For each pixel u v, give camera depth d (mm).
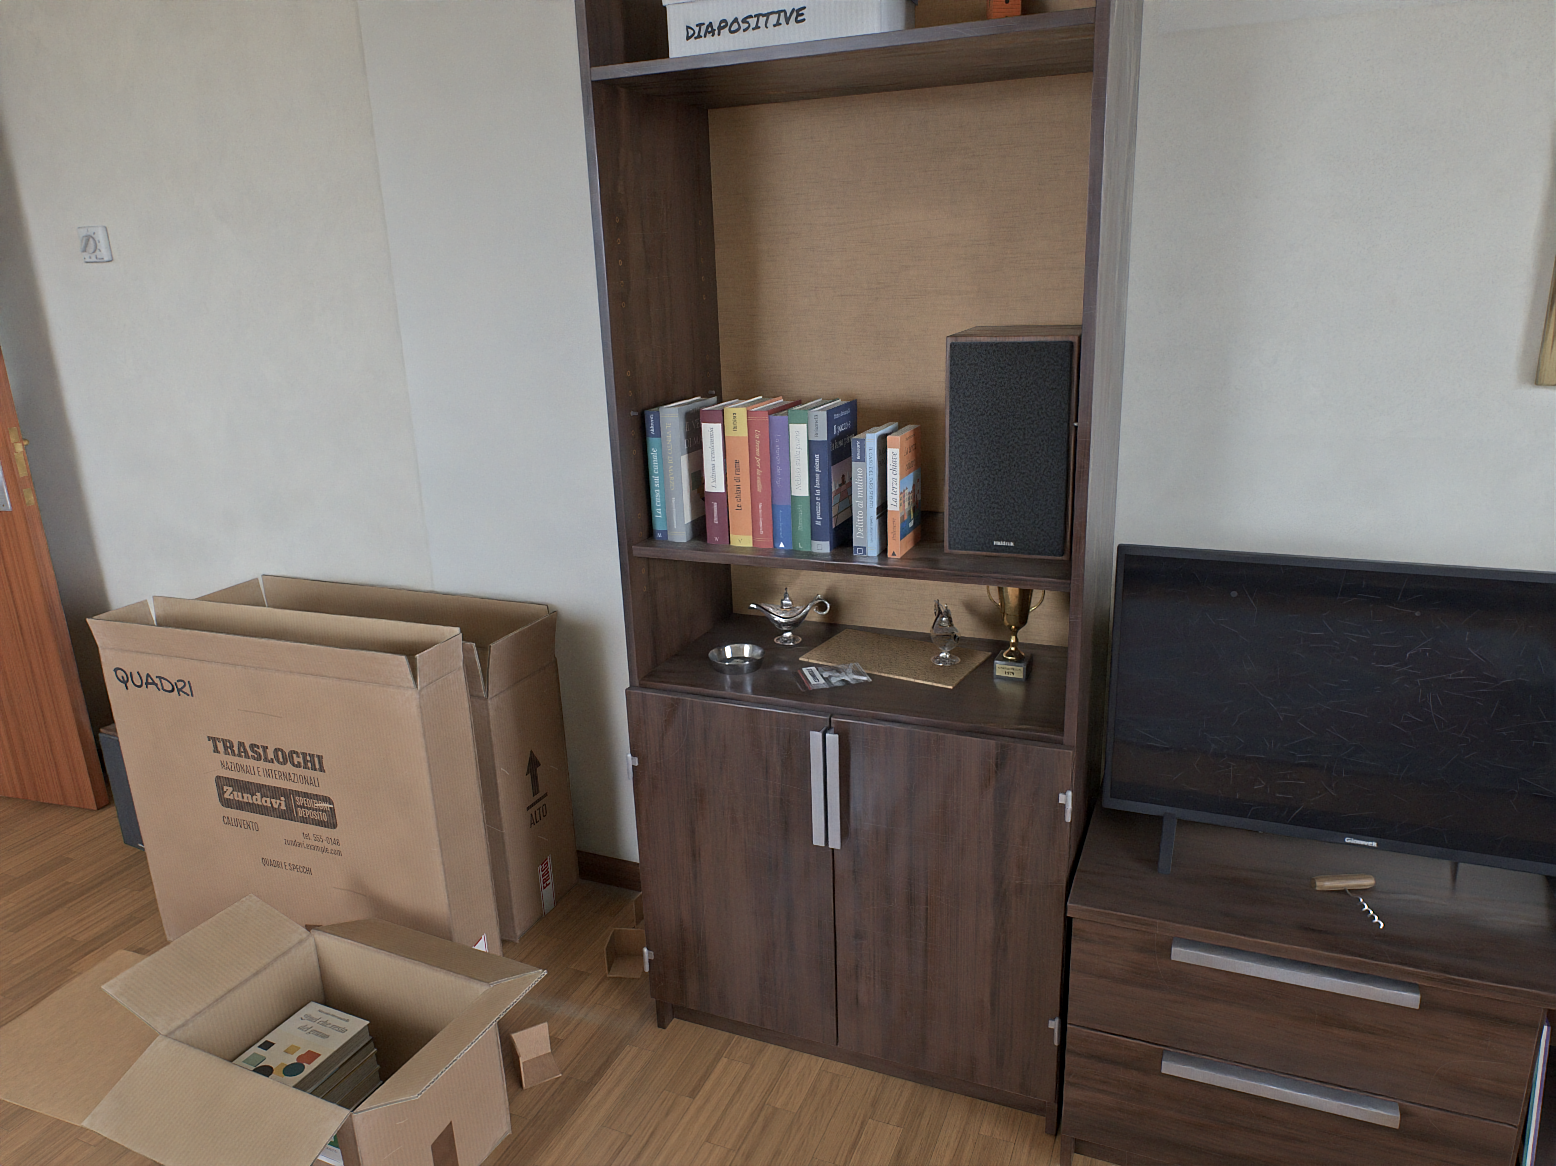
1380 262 1578
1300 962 1425
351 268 2322
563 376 2188
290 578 2613
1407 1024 1395
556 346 2174
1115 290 1550
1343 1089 1455
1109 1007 1561
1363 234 1577
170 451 2708
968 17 1687
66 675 2842
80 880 2619
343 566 2582
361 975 1854
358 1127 1479
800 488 1675
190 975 1735
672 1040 2007
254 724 2060
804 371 1960
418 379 2335
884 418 1926
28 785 3007
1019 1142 1746
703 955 1920
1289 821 1579
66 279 2682
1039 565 1576
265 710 2038
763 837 1794
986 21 1332
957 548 1636
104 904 2513
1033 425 1543
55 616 2803
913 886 1705
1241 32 1566
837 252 1875
